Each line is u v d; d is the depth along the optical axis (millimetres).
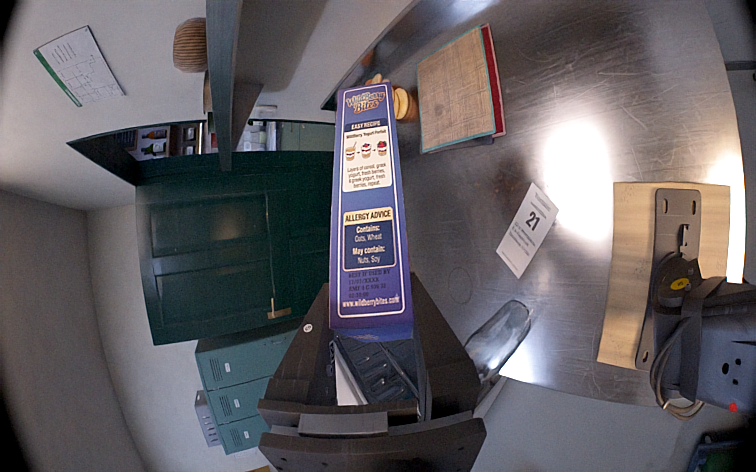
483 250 400
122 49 232
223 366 1554
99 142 530
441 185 472
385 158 202
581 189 250
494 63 340
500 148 357
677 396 53
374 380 945
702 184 82
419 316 140
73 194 601
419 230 534
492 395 982
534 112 299
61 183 413
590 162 235
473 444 77
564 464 782
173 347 1578
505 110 340
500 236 370
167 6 233
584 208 248
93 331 906
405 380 981
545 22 253
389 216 182
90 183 642
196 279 1310
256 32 412
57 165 299
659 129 138
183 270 1250
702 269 82
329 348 151
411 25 462
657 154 146
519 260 340
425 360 114
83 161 441
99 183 712
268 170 1696
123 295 1274
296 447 75
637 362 153
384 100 230
